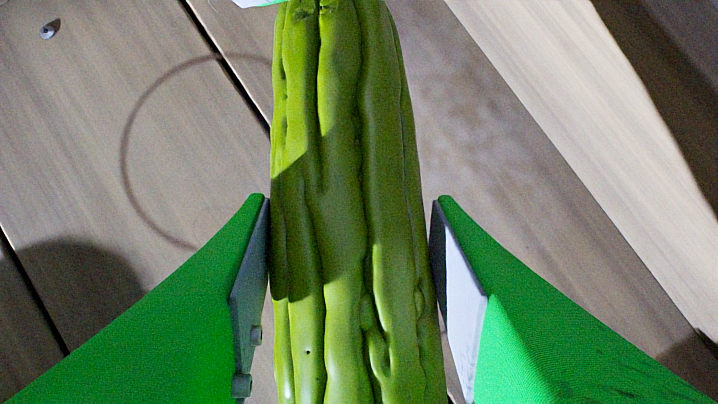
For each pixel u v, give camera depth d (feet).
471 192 0.798
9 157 0.793
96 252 0.768
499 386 0.246
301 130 0.355
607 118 0.654
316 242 0.349
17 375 0.733
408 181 0.377
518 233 0.787
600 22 0.568
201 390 0.209
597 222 0.793
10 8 0.840
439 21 0.852
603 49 0.588
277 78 0.381
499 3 0.718
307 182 0.348
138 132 0.805
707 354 0.759
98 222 0.777
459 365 0.310
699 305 0.713
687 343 0.762
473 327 0.280
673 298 0.762
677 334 0.764
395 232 0.349
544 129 0.808
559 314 0.248
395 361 0.331
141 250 0.770
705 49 0.493
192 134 0.806
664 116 0.565
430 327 0.358
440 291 0.366
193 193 0.788
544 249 0.784
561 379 0.205
